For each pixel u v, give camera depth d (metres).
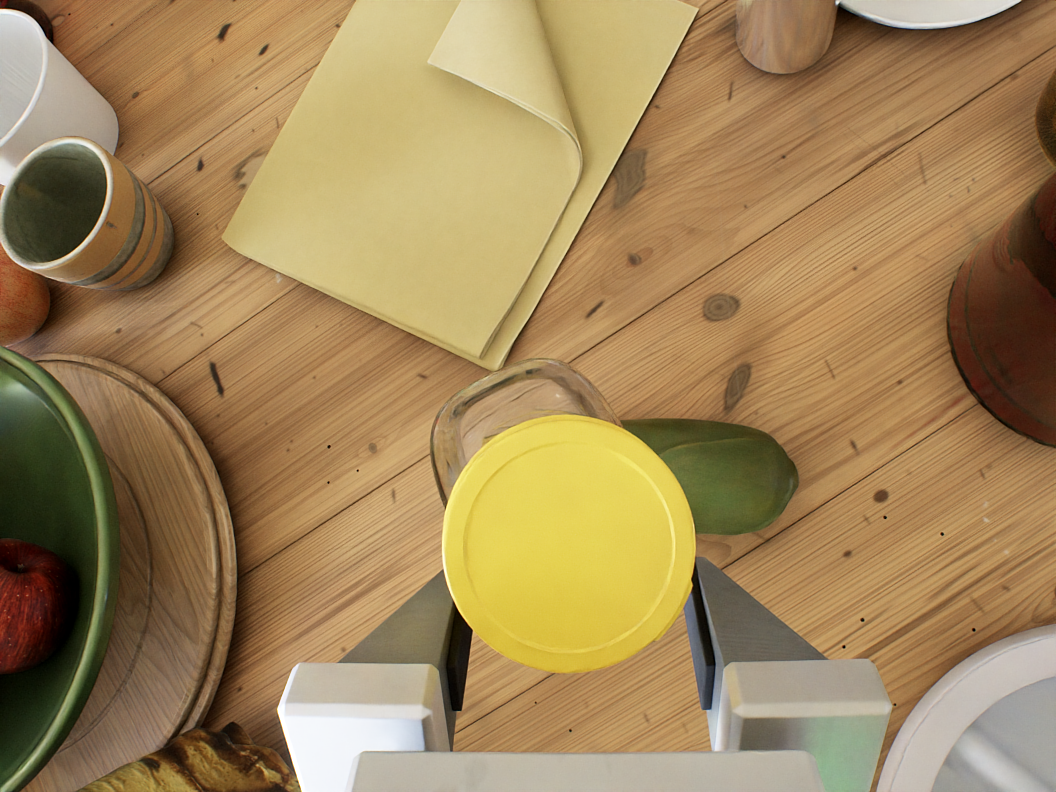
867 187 0.469
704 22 0.513
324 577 0.487
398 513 0.486
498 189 0.510
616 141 0.505
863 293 0.457
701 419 0.461
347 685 0.136
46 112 0.514
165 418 0.508
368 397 0.505
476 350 0.479
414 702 0.133
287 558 0.494
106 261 0.490
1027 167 0.453
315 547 0.492
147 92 0.595
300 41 0.575
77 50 0.620
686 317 0.475
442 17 0.542
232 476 0.513
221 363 0.532
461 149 0.522
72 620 0.415
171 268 0.556
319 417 0.509
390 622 0.159
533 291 0.495
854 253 0.463
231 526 0.489
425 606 0.164
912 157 0.468
